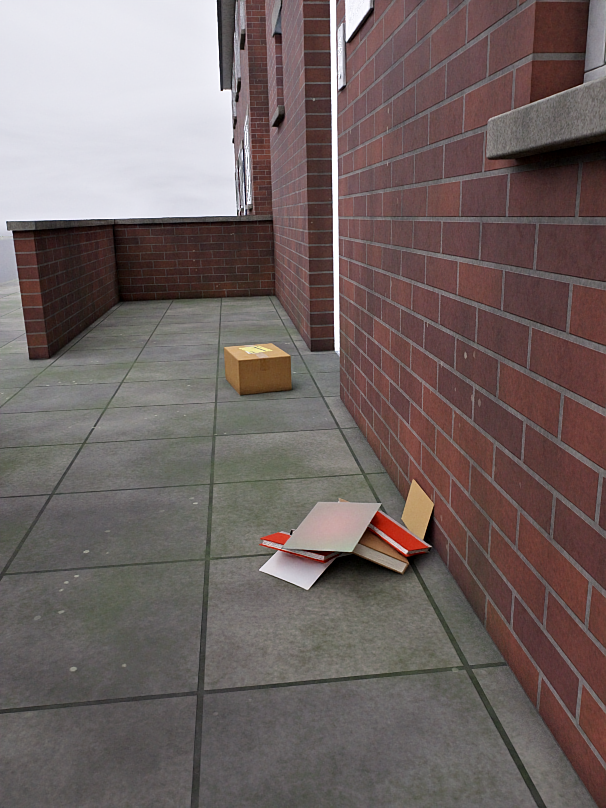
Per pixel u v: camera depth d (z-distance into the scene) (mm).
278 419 2634
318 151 3628
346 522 1527
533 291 1002
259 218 6445
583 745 924
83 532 1724
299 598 1403
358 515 1551
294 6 3807
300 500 1884
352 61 2255
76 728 1060
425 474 1637
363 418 2397
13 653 1249
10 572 1537
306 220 3779
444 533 1508
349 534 1469
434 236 1466
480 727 1041
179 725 1061
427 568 1508
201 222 6416
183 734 1042
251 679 1162
